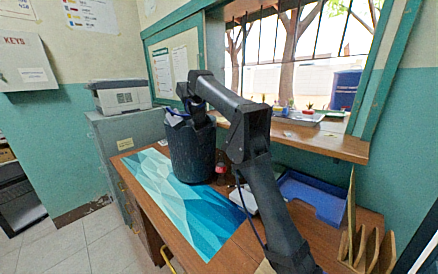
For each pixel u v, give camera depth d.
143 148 1.167
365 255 0.421
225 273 0.404
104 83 1.018
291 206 0.599
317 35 0.665
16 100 1.056
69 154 1.323
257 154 0.336
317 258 0.428
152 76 1.514
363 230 0.421
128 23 1.406
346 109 1.757
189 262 0.432
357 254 0.385
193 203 0.633
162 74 1.369
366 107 0.517
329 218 0.528
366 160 0.417
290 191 0.656
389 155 0.509
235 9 0.831
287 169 0.786
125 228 1.371
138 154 1.073
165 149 1.134
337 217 0.530
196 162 0.672
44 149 1.208
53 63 1.138
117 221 1.443
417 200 0.491
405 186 0.502
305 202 0.615
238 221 0.546
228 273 0.404
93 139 1.311
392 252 0.346
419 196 0.486
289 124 0.717
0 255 1.197
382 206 0.557
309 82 8.897
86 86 1.046
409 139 0.469
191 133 0.616
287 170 0.787
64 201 1.373
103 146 1.065
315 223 0.527
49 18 1.076
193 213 0.586
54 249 1.223
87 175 1.452
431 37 0.396
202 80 0.395
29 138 1.139
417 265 1.023
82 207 1.483
